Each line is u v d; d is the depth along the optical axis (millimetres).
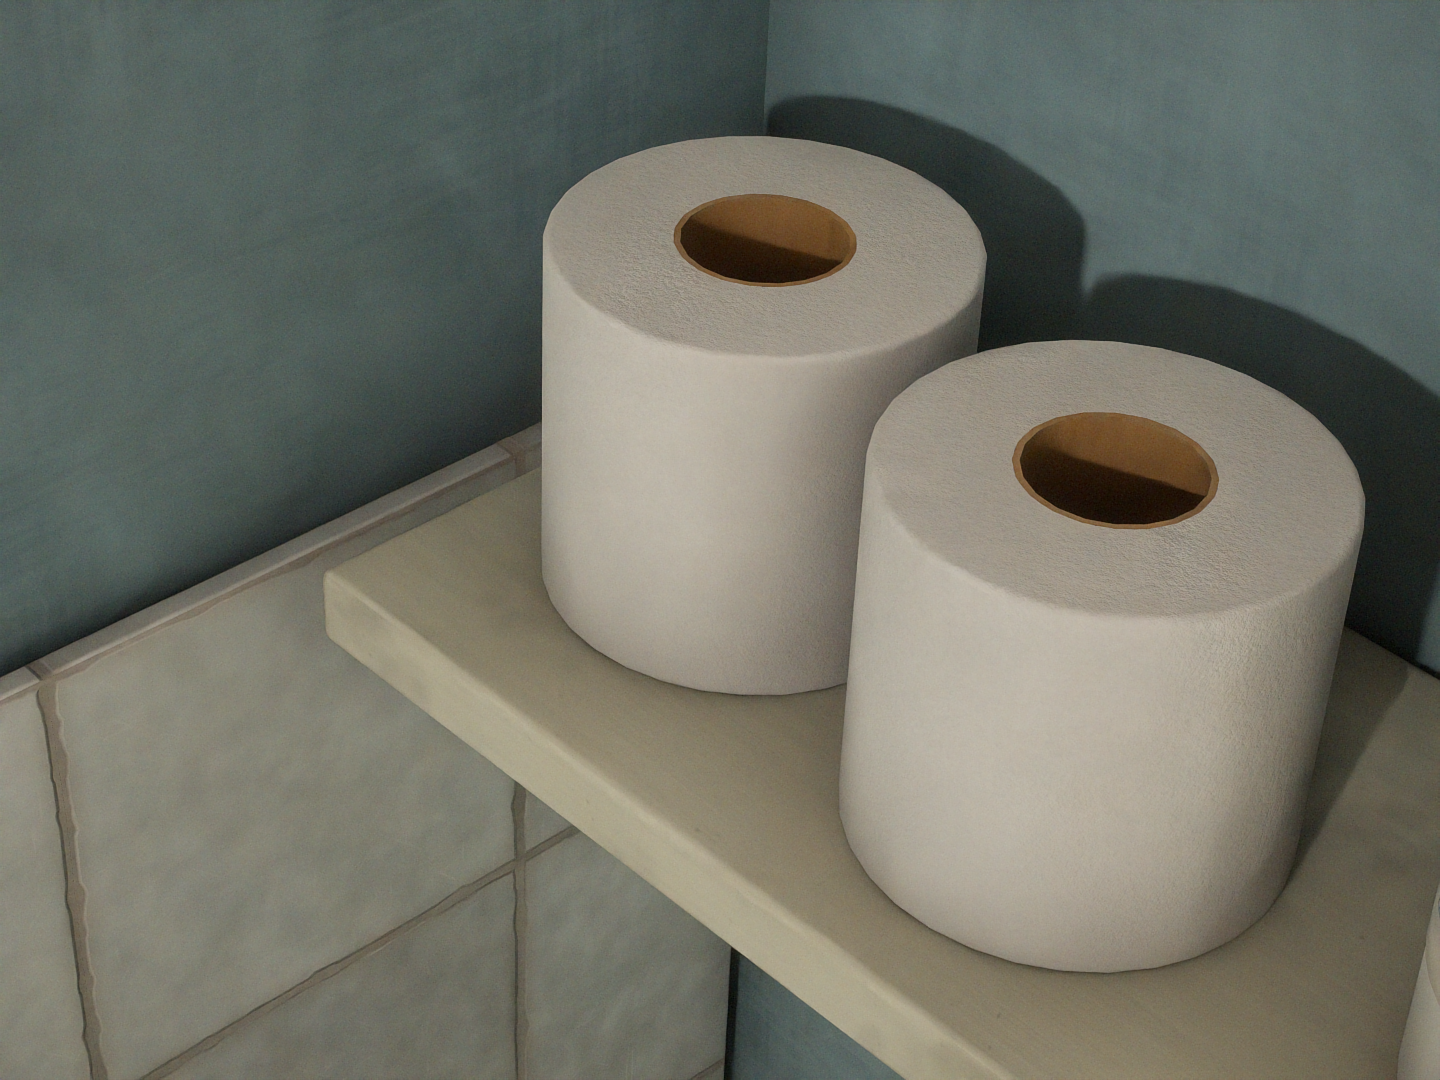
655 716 688
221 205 697
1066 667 576
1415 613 714
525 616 717
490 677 697
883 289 664
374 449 774
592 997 944
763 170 707
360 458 771
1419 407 688
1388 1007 619
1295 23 672
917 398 628
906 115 780
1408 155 663
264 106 692
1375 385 696
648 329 646
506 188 763
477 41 731
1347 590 600
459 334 776
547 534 713
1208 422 624
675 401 650
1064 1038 608
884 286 665
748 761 676
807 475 658
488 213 763
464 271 767
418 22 714
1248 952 631
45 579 712
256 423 738
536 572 732
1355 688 706
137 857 759
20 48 635
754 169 707
